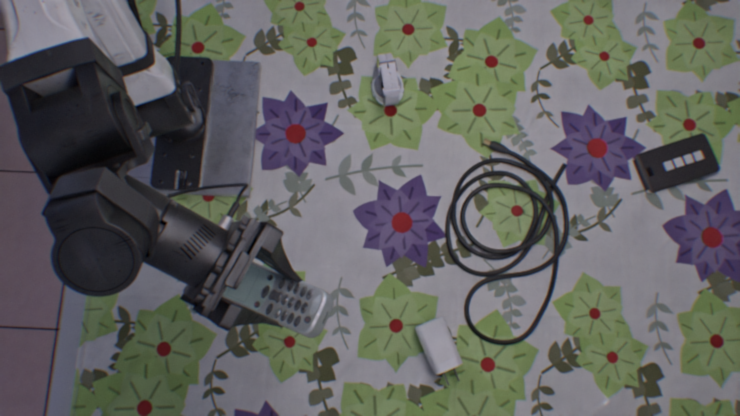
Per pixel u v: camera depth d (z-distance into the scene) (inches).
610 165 34.44
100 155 17.88
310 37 35.80
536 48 35.78
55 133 17.12
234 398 31.81
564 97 35.21
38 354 63.13
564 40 35.90
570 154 34.54
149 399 31.76
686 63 35.68
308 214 33.74
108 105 17.30
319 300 22.45
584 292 33.04
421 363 32.24
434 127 34.79
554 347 32.46
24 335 63.49
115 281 16.33
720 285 33.17
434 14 36.15
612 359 32.36
